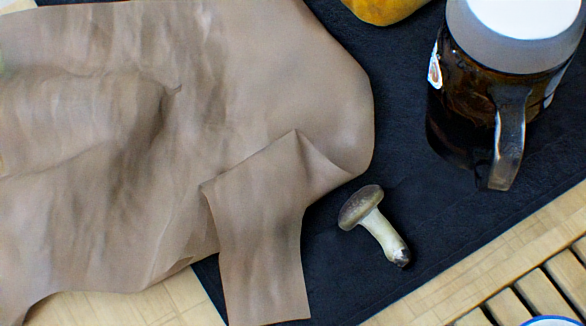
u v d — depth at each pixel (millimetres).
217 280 522
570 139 555
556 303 453
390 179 548
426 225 532
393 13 564
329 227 535
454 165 550
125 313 520
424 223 533
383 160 554
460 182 545
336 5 614
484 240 526
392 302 511
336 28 604
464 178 546
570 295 456
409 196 542
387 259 523
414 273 518
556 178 542
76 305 524
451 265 521
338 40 600
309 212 540
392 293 513
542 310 452
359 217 508
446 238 528
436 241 527
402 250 507
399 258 507
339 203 542
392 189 545
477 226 530
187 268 531
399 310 512
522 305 454
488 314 471
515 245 528
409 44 595
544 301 454
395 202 540
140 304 522
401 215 536
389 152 557
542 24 411
